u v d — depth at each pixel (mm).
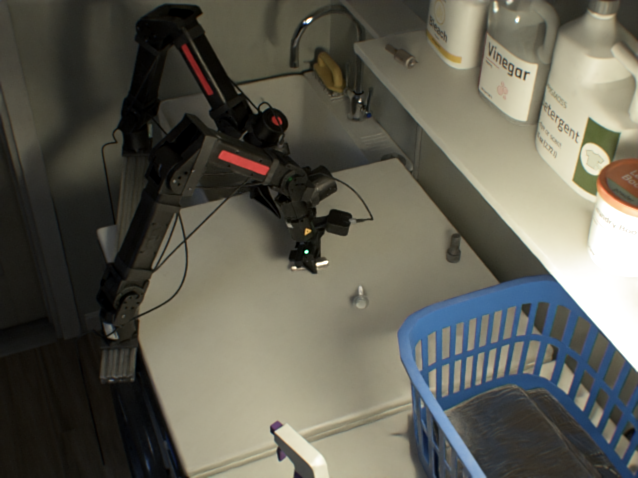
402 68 1738
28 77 2435
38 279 2977
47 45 2400
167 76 2602
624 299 1277
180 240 1977
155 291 1857
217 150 1575
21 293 3023
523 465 1508
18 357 3004
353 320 1807
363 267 1924
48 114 2528
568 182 1464
